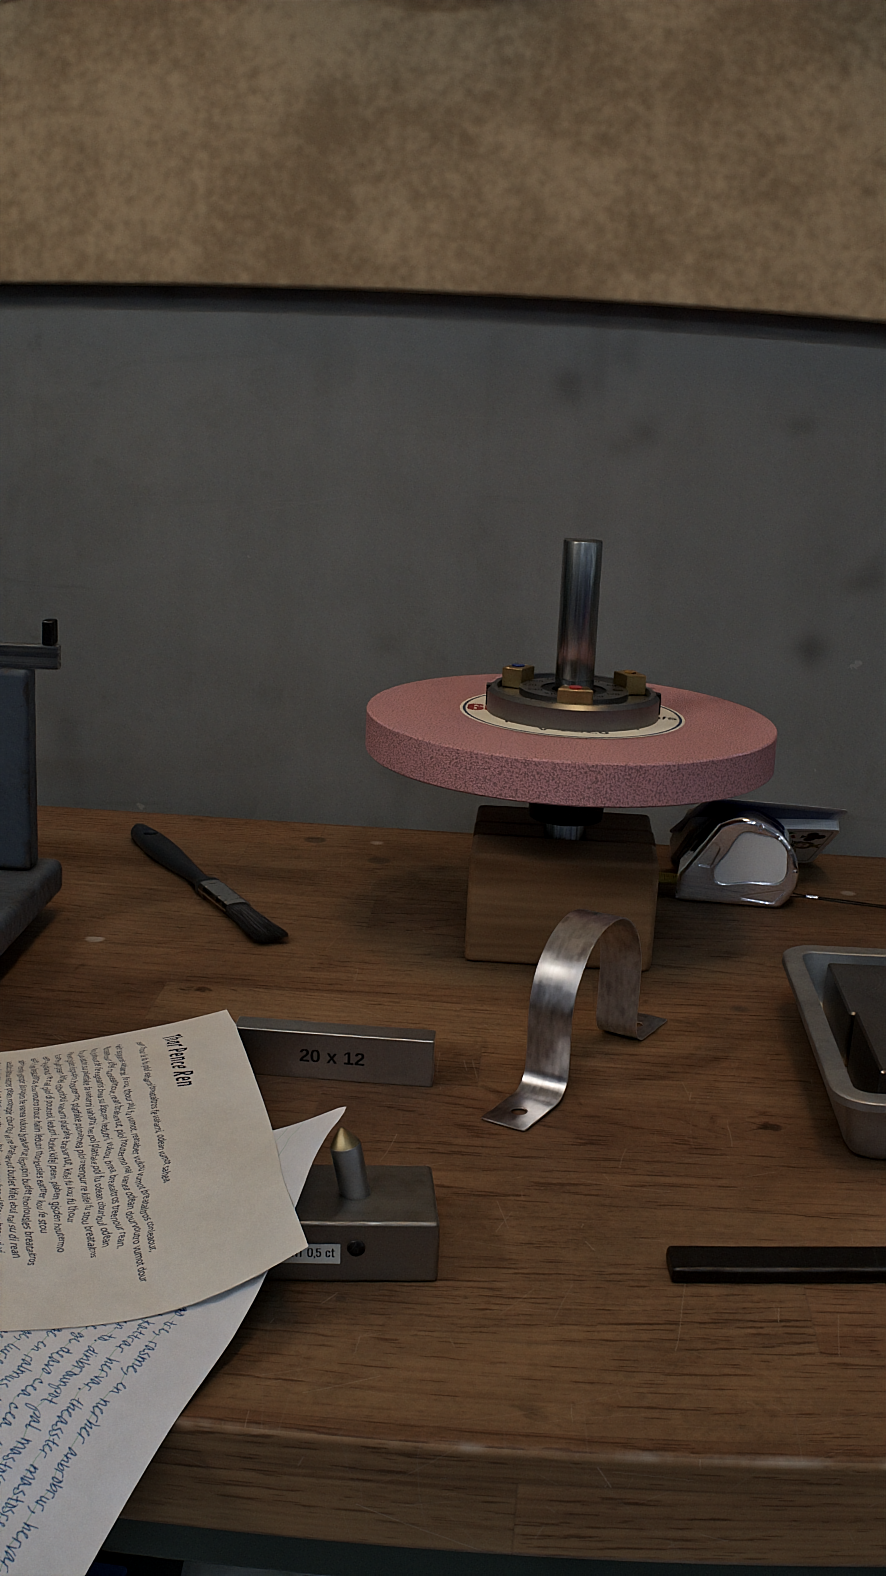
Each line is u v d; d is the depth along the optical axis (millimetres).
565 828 814
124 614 1013
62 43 909
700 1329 494
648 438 969
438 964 792
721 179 910
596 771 713
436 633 1005
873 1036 639
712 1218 562
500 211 922
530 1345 482
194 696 1024
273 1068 660
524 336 959
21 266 944
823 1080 666
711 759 731
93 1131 574
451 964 793
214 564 1002
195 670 1019
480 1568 479
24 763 785
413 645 1008
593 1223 557
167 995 736
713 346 954
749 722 810
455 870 937
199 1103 592
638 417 967
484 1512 438
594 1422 445
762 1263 522
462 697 833
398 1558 480
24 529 1003
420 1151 603
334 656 1012
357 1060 656
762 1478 431
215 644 1015
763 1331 493
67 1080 611
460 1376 465
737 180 910
